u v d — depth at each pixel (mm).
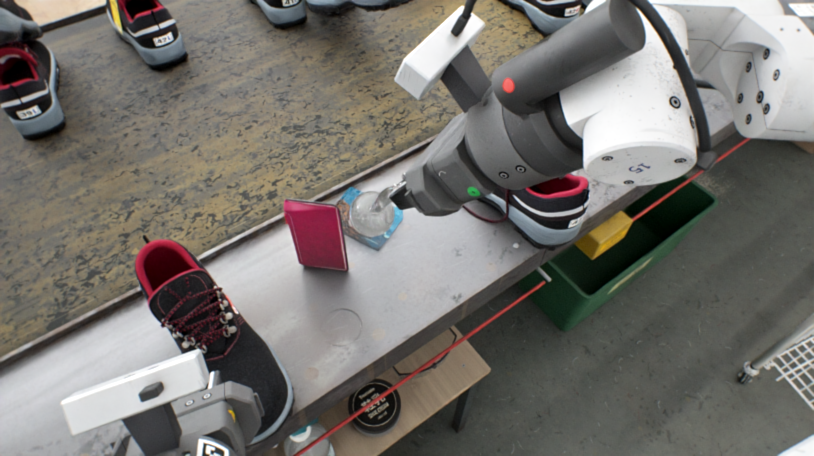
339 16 1240
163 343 739
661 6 327
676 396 1453
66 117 1024
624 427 1402
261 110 1038
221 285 797
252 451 680
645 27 323
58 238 848
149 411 362
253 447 673
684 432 1394
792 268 1709
